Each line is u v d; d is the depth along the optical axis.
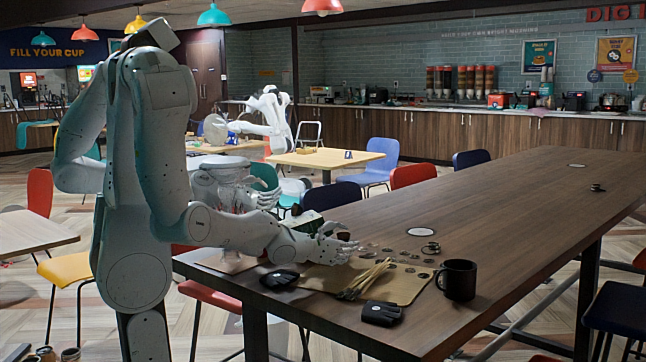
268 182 3.949
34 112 10.133
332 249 1.449
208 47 11.522
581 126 6.673
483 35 8.020
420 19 8.056
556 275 3.834
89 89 1.327
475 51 8.238
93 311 3.395
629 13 6.736
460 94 8.167
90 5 6.750
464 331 1.180
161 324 1.245
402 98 9.109
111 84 1.222
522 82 7.827
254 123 5.587
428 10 7.881
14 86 10.178
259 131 4.808
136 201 1.141
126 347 1.226
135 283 1.166
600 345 1.821
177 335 3.065
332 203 2.766
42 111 10.235
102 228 1.151
